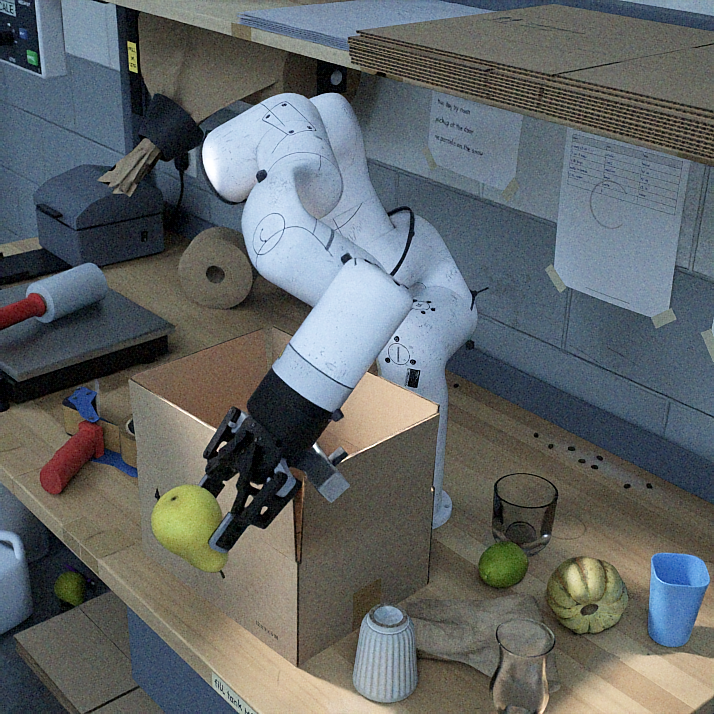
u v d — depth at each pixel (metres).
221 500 1.308
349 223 1.419
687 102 1.036
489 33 1.331
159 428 1.357
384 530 1.334
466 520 1.577
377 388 1.400
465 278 1.936
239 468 1.057
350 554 1.301
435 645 1.330
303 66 1.821
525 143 1.750
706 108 1.017
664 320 1.637
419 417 1.359
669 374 1.658
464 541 1.532
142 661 1.462
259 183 1.108
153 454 1.392
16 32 2.127
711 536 1.557
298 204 1.052
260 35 1.543
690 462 1.639
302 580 1.252
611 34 1.346
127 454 1.667
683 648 1.346
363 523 1.298
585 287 1.733
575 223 1.713
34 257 2.408
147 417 1.370
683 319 1.613
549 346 1.828
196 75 1.960
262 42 1.544
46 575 2.630
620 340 1.712
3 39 2.138
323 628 1.312
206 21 1.633
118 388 1.905
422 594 1.426
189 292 2.203
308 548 1.239
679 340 1.628
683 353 1.629
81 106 2.843
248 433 1.060
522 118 1.739
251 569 1.307
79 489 1.623
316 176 1.157
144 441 1.397
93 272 2.014
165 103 1.987
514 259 1.835
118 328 1.961
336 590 1.305
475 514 1.591
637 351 1.692
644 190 1.600
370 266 1.012
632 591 1.443
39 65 2.091
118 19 2.482
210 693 1.327
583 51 1.245
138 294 2.270
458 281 1.522
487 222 1.860
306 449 1.045
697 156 1.071
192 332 2.114
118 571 1.453
